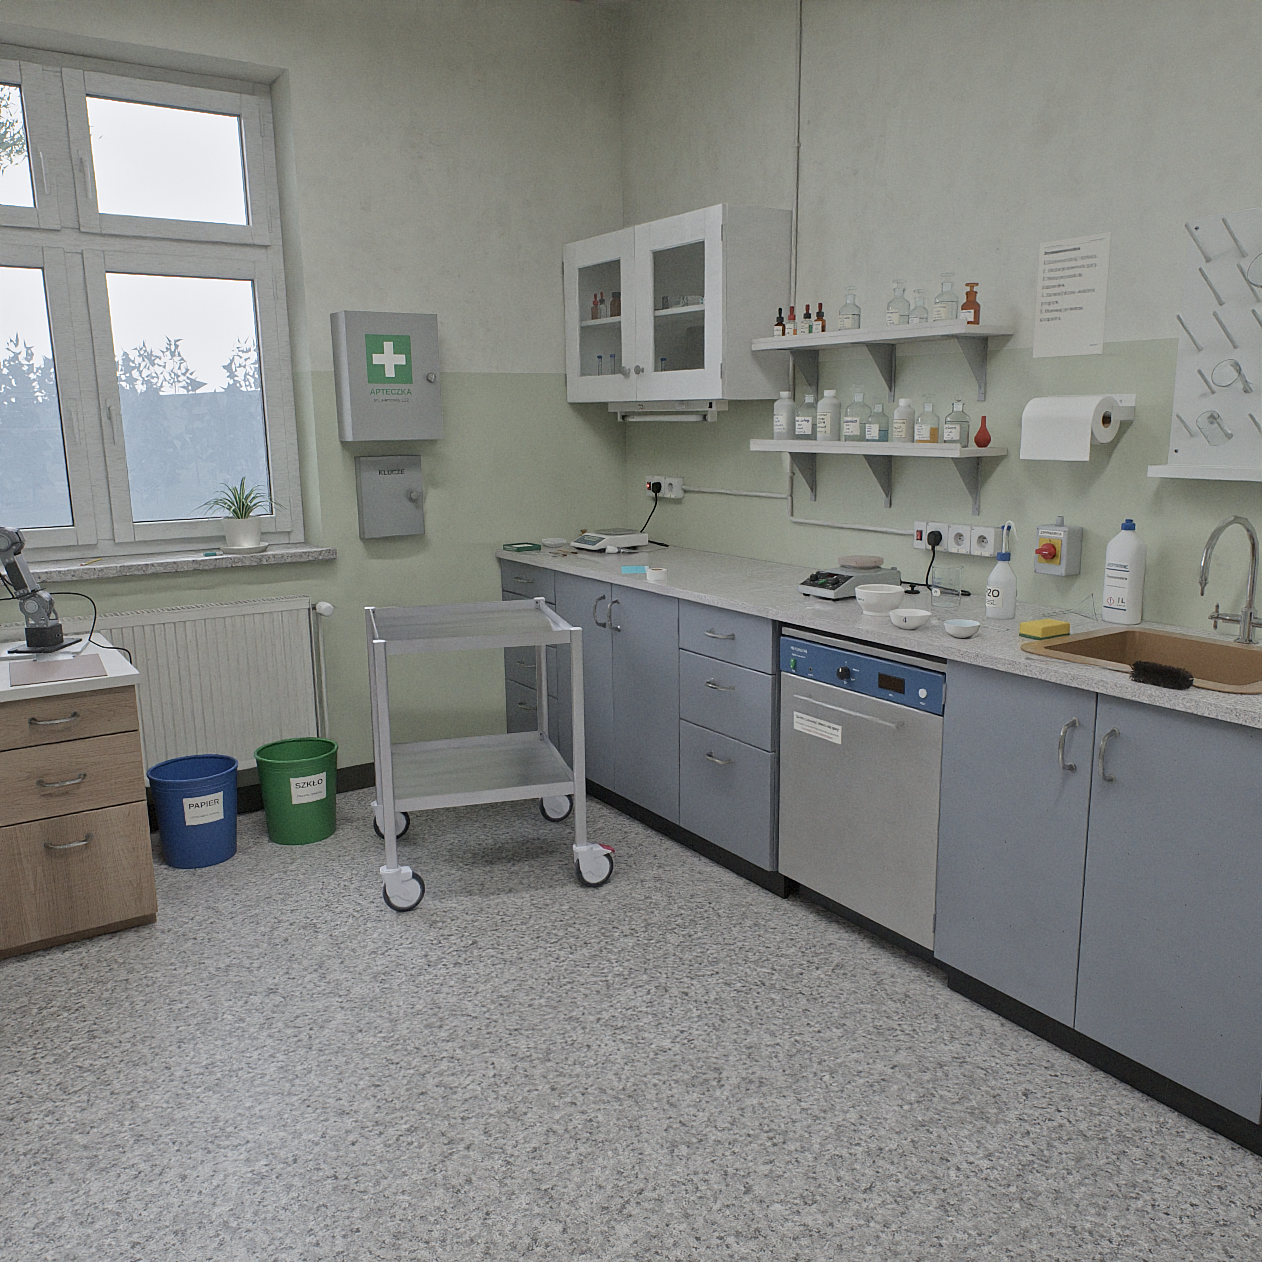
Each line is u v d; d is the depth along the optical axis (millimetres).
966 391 3244
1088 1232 1988
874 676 2829
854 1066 2487
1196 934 2172
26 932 3005
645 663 3705
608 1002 2765
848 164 3523
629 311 4108
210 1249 1974
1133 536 2768
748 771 3304
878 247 3459
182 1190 2123
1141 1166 2157
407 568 4322
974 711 2561
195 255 3932
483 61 4167
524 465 4530
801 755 3112
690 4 4075
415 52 4023
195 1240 1996
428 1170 2166
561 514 4662
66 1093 2433
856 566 3260
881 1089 2403
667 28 4203
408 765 3630
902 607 3082
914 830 2784
